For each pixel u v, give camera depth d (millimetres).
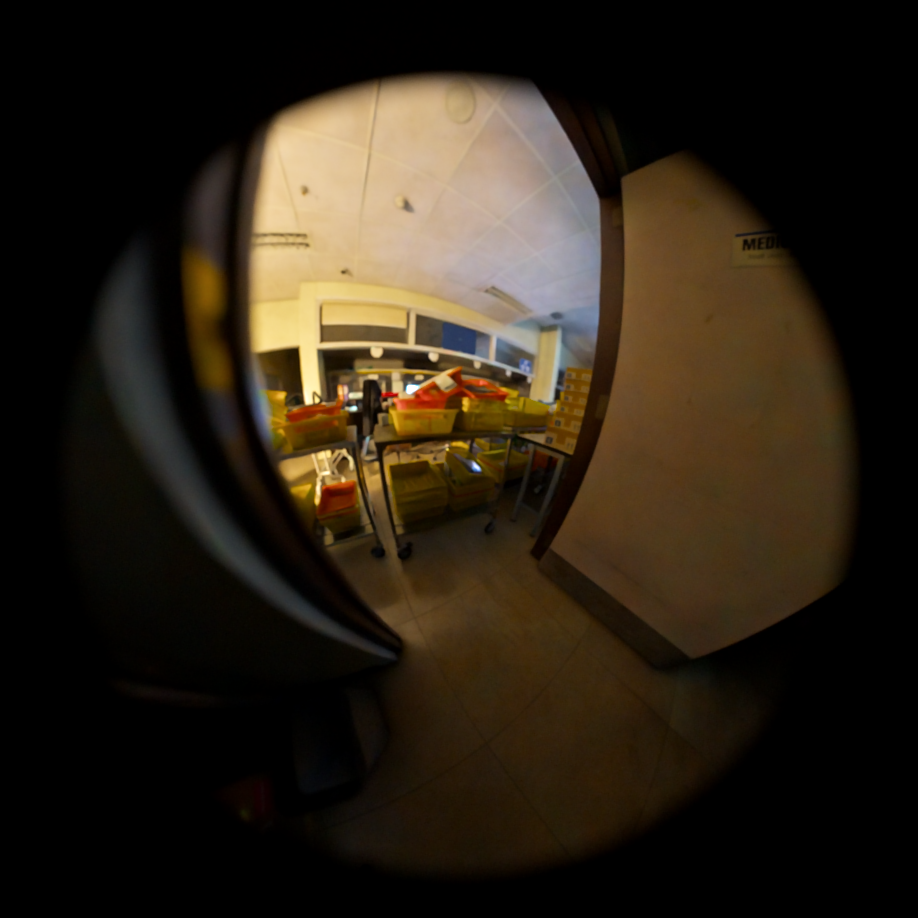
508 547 1066
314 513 848
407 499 784
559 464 864
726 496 151
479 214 489
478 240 784
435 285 1617
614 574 496
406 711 279
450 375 604
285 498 139
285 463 2156
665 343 208
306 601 160
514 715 267
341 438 603
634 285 189
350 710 162
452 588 794
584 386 595
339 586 235
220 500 71
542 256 843
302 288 988
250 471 94
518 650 498
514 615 652
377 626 355
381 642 354
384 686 348
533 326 3181
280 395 529
